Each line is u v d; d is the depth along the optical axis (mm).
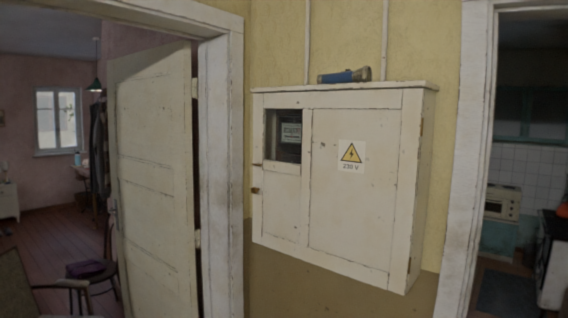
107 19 989
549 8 738
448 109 900
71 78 4910
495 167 3751
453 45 872
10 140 4263
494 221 3410
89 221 4442
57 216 4557
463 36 841
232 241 1377
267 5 1286
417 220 872
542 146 3401
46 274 2856
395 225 863
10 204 4027
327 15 1118
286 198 1108
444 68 895
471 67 837
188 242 1473
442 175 928
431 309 978
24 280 1574
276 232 1153
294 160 1150
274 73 1297
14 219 4265
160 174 1570
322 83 1038
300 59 1210
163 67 1466
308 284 1288
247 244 1479
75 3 845
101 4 872
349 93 914
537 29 2642
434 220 954
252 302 1519
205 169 1403
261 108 1136
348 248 969
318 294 1261
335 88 932
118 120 1844
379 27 1004
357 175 928
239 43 1295
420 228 916
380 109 865
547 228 2386
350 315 1174
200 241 1516
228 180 1340
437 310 952
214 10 1173
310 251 1057
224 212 1367
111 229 2422
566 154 3244
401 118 827
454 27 865
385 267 898
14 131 4298
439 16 886
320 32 1143
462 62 851
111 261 2396
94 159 2300
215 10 1177
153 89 1553
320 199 1018
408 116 815
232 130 1312
